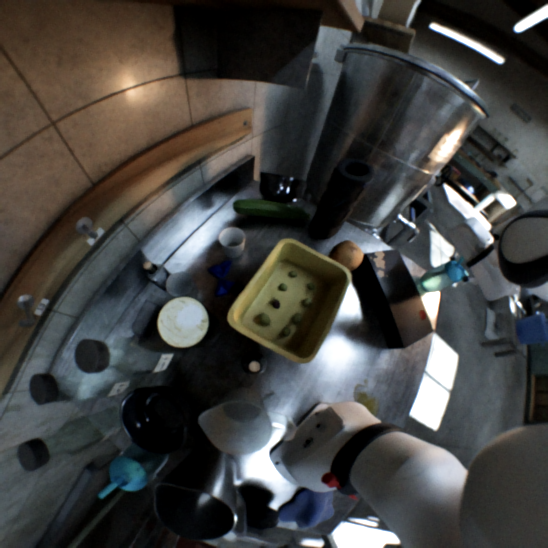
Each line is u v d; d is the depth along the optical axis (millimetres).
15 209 79
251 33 108
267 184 408
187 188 338
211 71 173
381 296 357
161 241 335
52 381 96
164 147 212
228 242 407
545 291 75
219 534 81
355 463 139
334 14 66
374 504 76
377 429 174
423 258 1616
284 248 367
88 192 155
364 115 330
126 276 289
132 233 275
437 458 82
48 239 126
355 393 304
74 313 215
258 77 175
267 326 345
